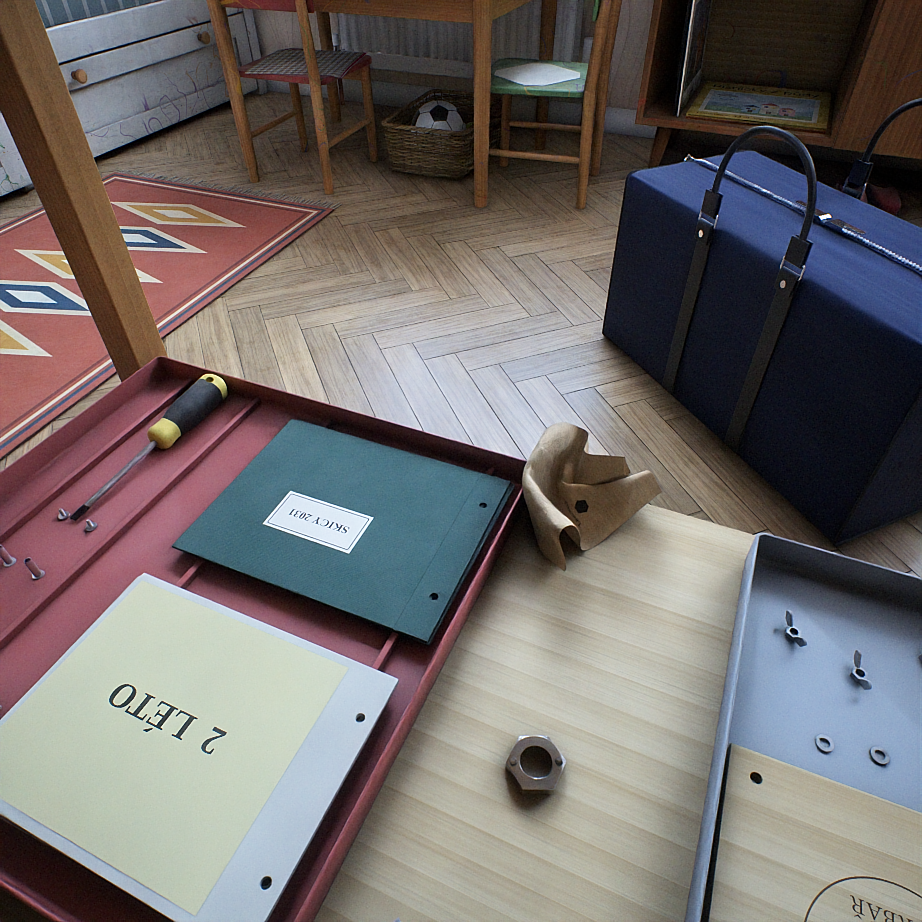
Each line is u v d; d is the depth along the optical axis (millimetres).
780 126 1545
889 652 515
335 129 2106
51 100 598
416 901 401
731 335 907
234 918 379
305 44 1489
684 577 575
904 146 1435
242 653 502
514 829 430
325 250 1484
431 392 1099
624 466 602
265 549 581
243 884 391
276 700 474
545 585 570
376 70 2243
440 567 565
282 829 413
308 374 1140
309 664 495
